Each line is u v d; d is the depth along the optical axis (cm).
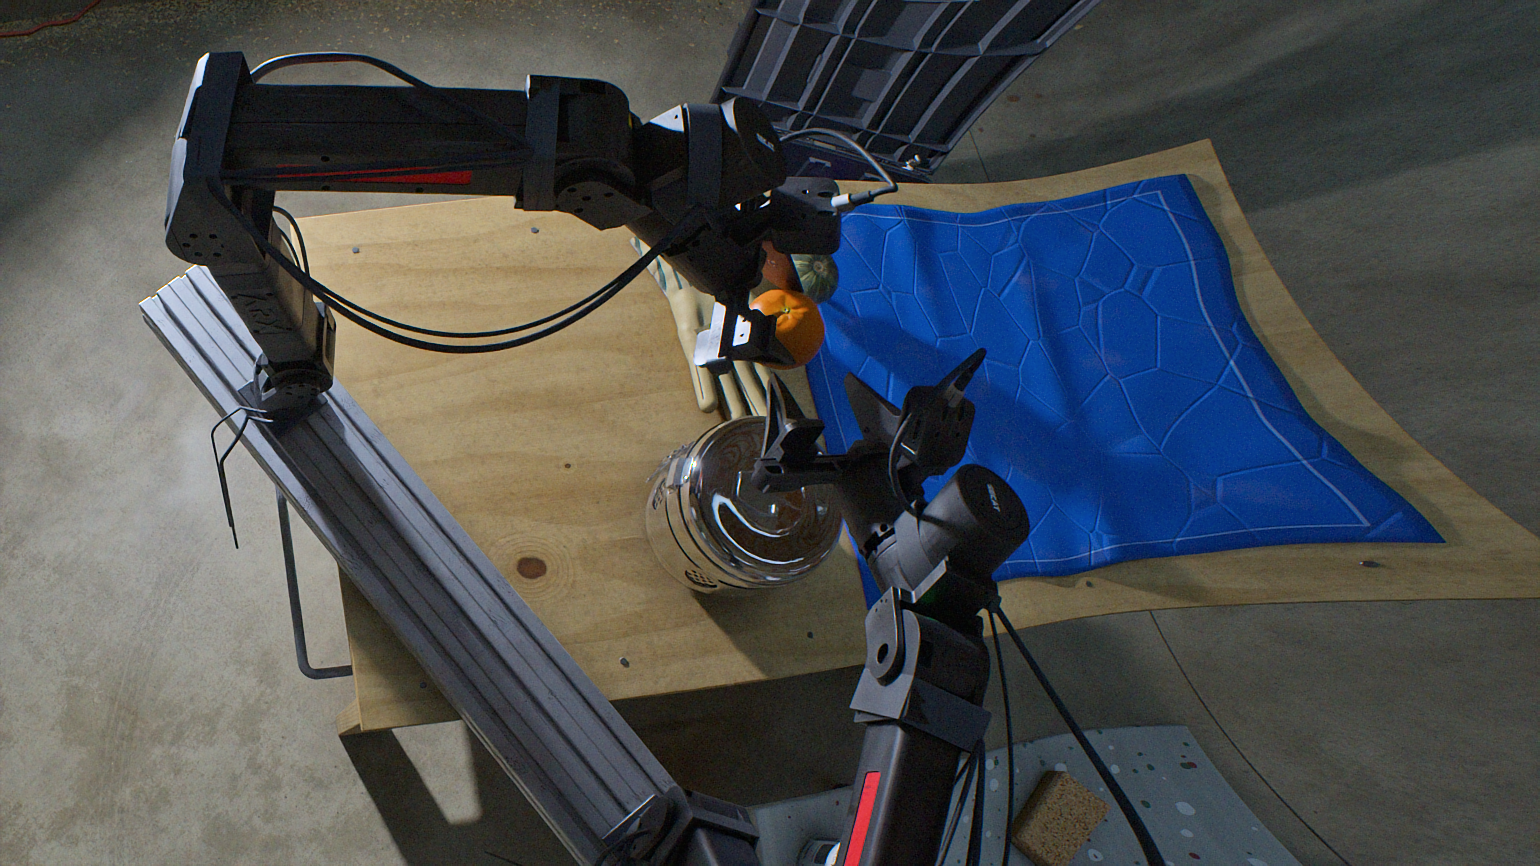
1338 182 206.0
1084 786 104.0
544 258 109.2
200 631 186.6
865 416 67.8
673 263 64.5
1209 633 183.5
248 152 57.6
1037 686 181.3
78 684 184.6
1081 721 179.4
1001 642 183.6
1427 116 208.2
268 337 81.9
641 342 106.7
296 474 100.2
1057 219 110.6
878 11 150.5
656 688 98.0
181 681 184.4
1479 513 101.2
